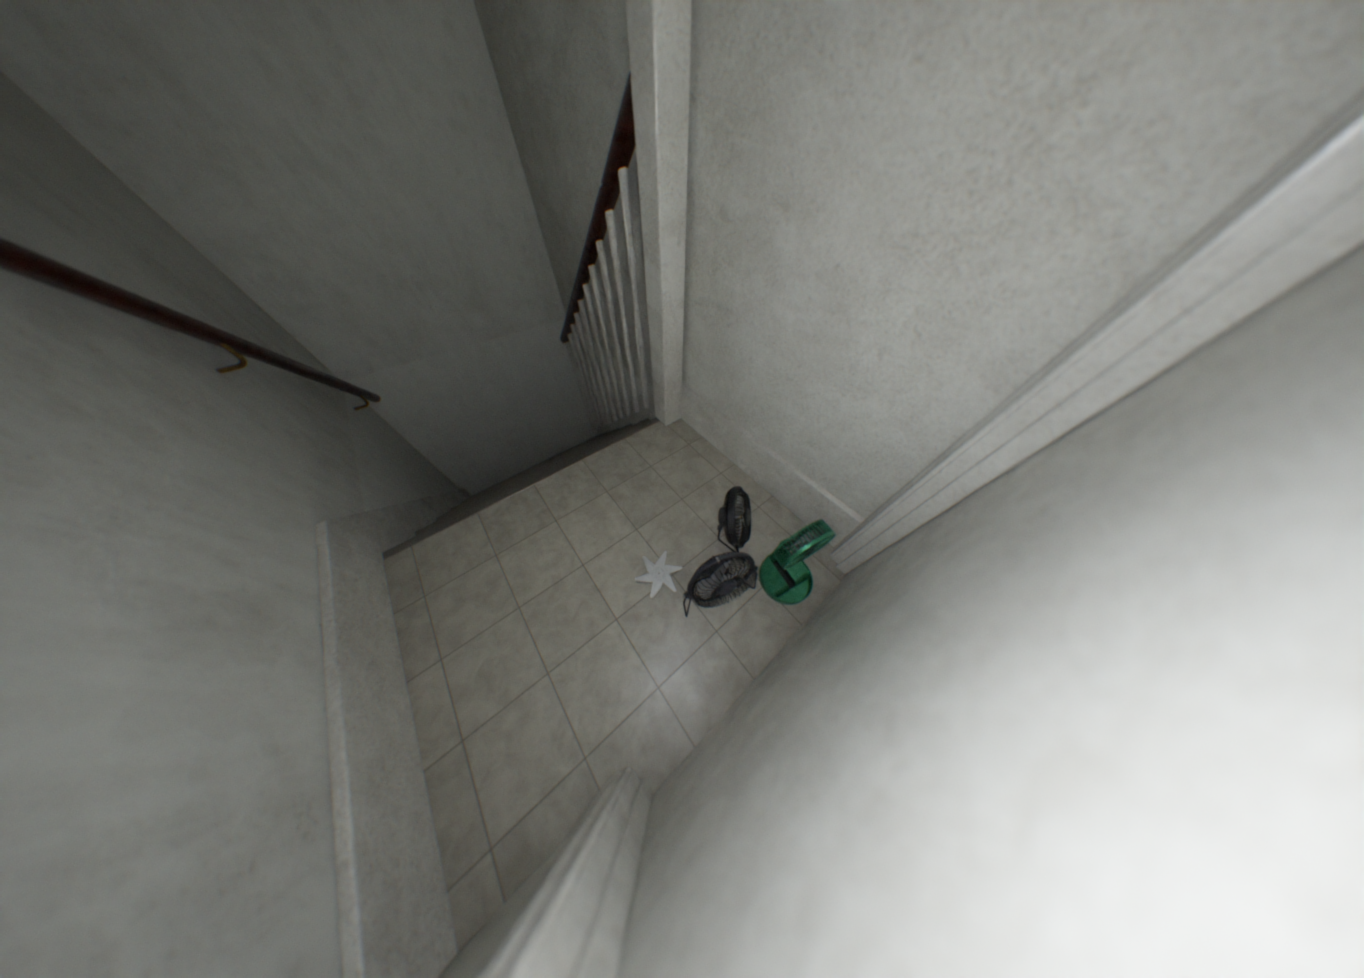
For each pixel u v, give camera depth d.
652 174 0.637
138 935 0.270
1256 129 0.249
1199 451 0.181
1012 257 0.381
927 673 0.216
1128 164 0.296
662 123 0.574
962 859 0.113
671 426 1.240
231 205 0.943
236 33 0.797
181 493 0.509
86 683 0.321
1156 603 0.131
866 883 0.133
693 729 0.639
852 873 0.142
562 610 0.780
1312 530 0.109
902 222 0.445
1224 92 0.251
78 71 0.719
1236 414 0.181
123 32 0.722
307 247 1.081
